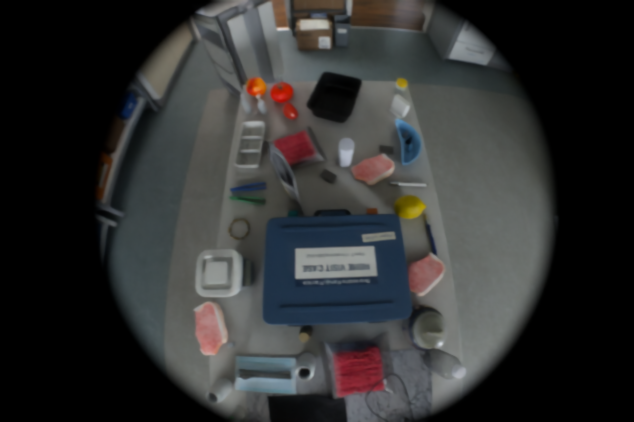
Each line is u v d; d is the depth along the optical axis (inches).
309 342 21.47
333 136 30.40
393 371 20.32
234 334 21.60
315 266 19.49
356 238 20.42
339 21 80.26
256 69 55.56
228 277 18.57
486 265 54.31
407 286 18.90
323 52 83.72
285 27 91.22
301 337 19.18
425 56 84.28
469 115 72.71
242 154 29.19
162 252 55.20
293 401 19.23
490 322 49.07
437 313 19.12
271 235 20.49
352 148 25.07
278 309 18.22
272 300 18.47
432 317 18.75
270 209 26.55
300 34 77.44
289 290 18.78
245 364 20.45
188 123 70.82
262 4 42.37
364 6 99.86
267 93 33.40
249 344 21.29
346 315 18.08
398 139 30.30
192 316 49.73
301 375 18.72
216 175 63.47
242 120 31.46
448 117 72.00
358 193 27.34
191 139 68.32
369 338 21.61
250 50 49.89
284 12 96.98
